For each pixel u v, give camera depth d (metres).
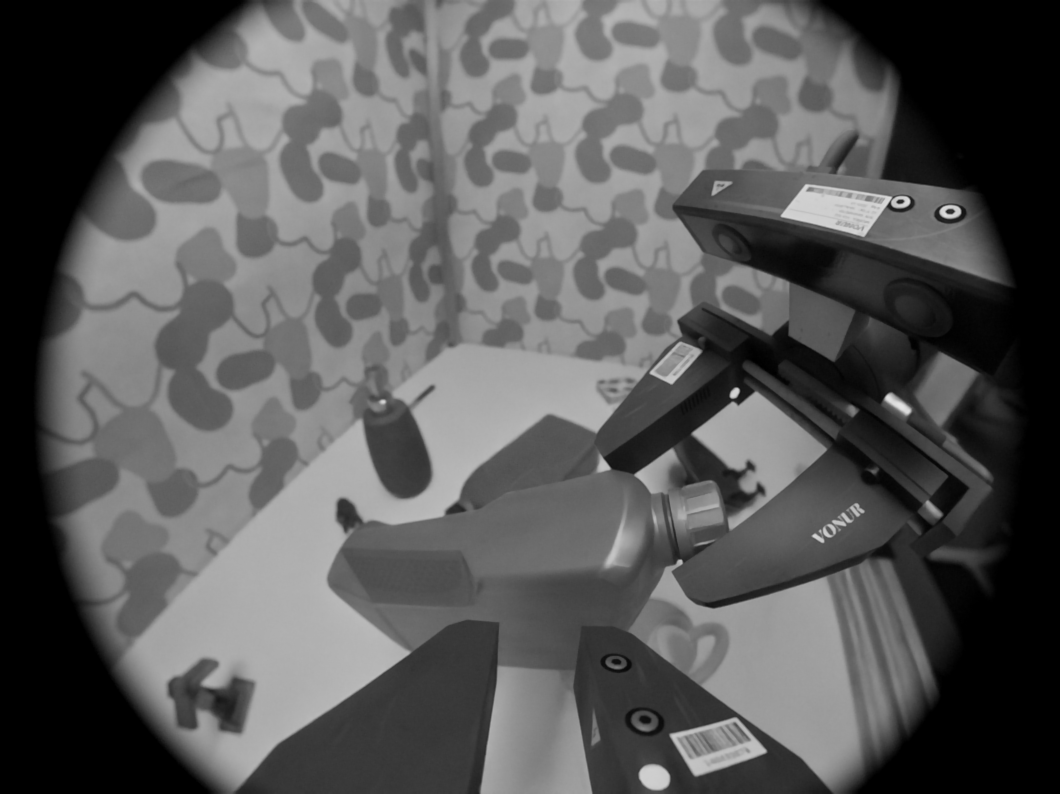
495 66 0.453
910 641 0.183
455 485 0.459
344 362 0.532
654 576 0.108
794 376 0.104
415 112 0.496
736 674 0.226
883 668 0.180
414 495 0.441
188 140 0.189
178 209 0.210
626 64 0.393
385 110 0.430
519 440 0.457
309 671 0.228
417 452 0.407
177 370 0.257
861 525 0.063
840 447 0.079
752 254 0.093
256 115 0.245
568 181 0.565
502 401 0.639
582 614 0.110
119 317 0.183
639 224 0.570
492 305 0.788
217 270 0.278
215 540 0.318
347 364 0.540
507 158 0.570
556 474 0.398
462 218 0.680
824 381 0.094
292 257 0.379
